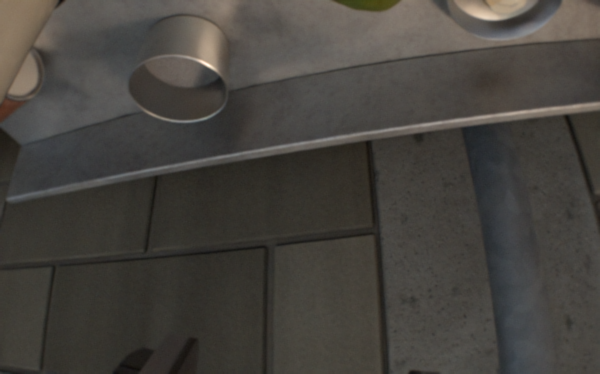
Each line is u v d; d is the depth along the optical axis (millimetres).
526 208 462
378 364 550
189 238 706
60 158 577
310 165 708
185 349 95
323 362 569
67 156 574
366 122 470
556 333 502
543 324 402
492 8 398
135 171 525
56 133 600
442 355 533
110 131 569
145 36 459
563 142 610
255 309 627
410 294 579
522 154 621
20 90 434
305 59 499
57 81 508
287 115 501
